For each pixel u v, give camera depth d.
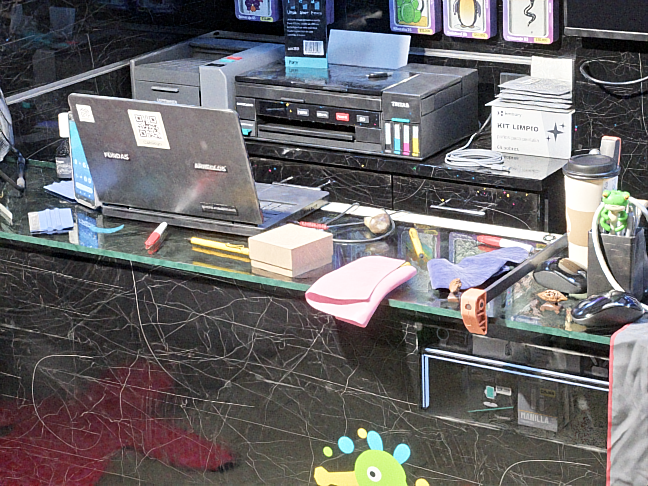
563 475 2.316
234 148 2.571
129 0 3.787
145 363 2.671
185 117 2.583
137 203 2.749
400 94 3.463
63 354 2.763
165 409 2.677
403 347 2.396
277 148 3.658
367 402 2.459
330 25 3.921
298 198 2.795
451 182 3.467
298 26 3.706
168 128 2.614
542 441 2.318
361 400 2.464
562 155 3.476
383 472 2.480
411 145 3.484
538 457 2.329
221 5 4.069
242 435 2.607
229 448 2.629
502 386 2.361
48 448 2.847
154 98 3.783
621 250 2.276
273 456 2.586
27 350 2.805
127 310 2.658
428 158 3.519
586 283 2.358
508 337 2.298
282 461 2.579
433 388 2.449
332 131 3.616
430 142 3.505
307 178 3.657
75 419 2.792
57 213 2.801
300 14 3.695
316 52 3.710
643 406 2.198
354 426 2.485
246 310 2.529
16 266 2.761
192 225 2.710
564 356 2.294
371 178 3.569
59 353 2.767
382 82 3.558
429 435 2.417
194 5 4.005
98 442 2.779
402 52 3.733
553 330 2.243
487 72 3.739
